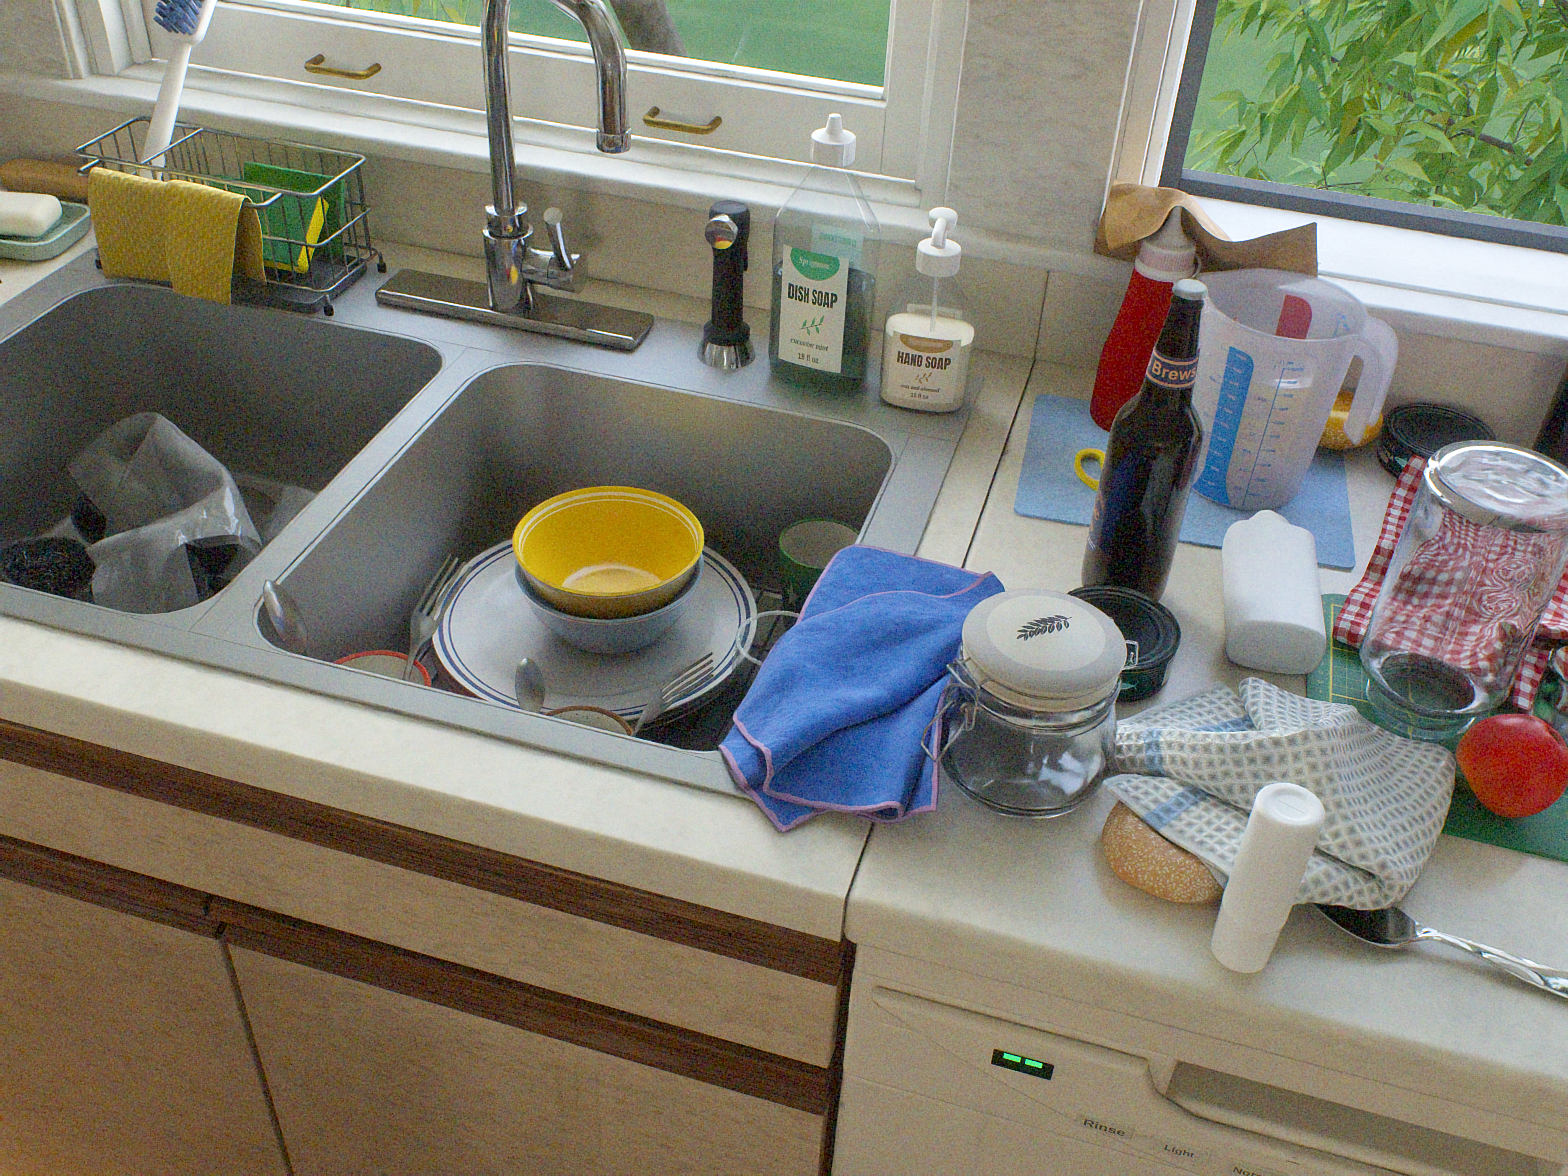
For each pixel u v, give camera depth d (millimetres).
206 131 1362
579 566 1237
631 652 1211
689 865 852
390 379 1333
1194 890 828
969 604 1030
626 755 909
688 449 1283
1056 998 859
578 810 876
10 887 1127
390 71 1418
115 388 1405
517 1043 1052
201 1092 1234
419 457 1188
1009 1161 972
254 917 1046
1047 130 1206
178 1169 1334
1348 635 1016
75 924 1132
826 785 886
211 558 1266
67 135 1488
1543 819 903
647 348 1305
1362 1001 795
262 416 1403
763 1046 969
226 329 1353
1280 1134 874
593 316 1320
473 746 914
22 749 1019
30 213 1380
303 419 1391
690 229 1350
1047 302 1292
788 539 1251
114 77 1453
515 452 1327
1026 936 818
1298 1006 790
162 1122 1287
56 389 1339
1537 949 828
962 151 1237
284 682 948
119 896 1097
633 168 1337
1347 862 832
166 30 1365
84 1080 1283
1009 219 1259
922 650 954
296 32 1422
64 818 1049
